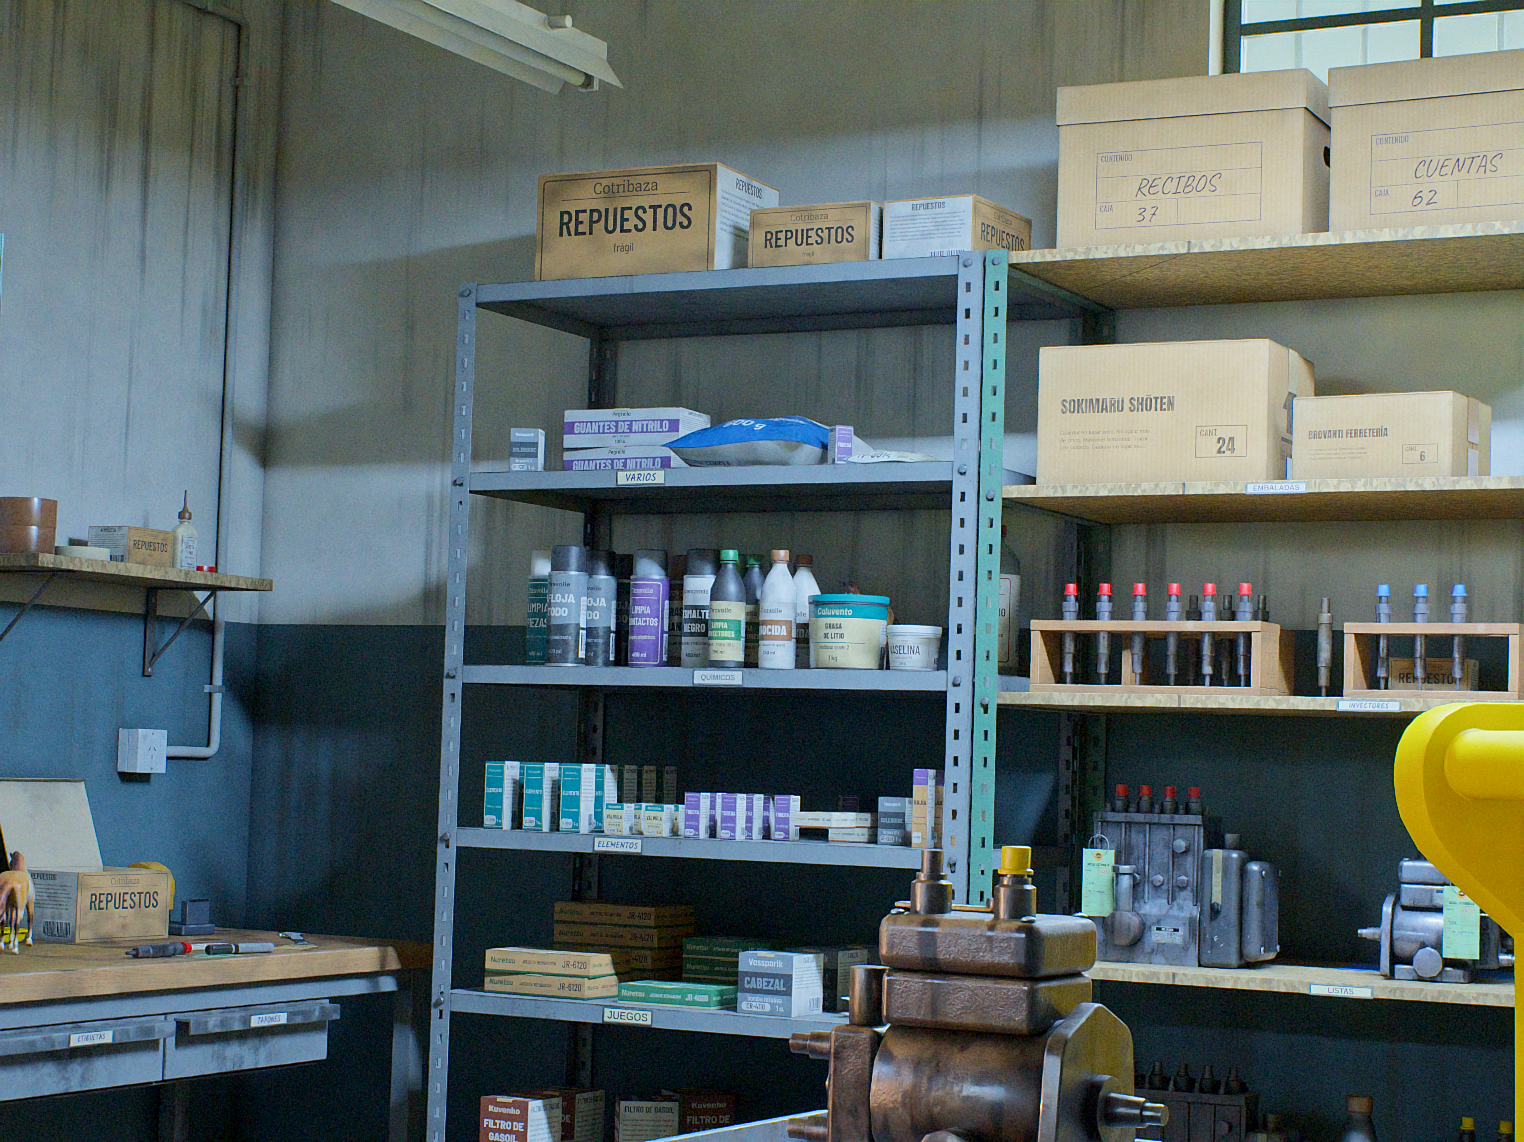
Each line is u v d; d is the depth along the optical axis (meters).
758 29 5.062
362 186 5.445
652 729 5.060
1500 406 4.398
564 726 5.146
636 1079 5.024
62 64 5.005
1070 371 4.317
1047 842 4.695
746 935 4.943
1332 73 4.163
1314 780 4.492
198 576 5.013
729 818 4.483
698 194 4.679
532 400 5.229
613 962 4.666
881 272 4.398
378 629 5.353
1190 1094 4.212
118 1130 5.126
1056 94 4.784
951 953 1.680
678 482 4.540
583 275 4.763
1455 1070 4.357
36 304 4.945
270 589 5.194
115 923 4.788
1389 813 4.433
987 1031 1.671
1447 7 4.555
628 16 5.192
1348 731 4.472
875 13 4.955
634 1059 5.029
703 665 4.638
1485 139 4.043
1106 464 4.281
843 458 4.522
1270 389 4.192
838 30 4.987
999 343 4.293
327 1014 4.676
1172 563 4.628
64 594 5.005
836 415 4.934
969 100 4.859
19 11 4.910
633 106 5.173
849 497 4.901
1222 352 4.215
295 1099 5.364
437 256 5.351
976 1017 1.672
